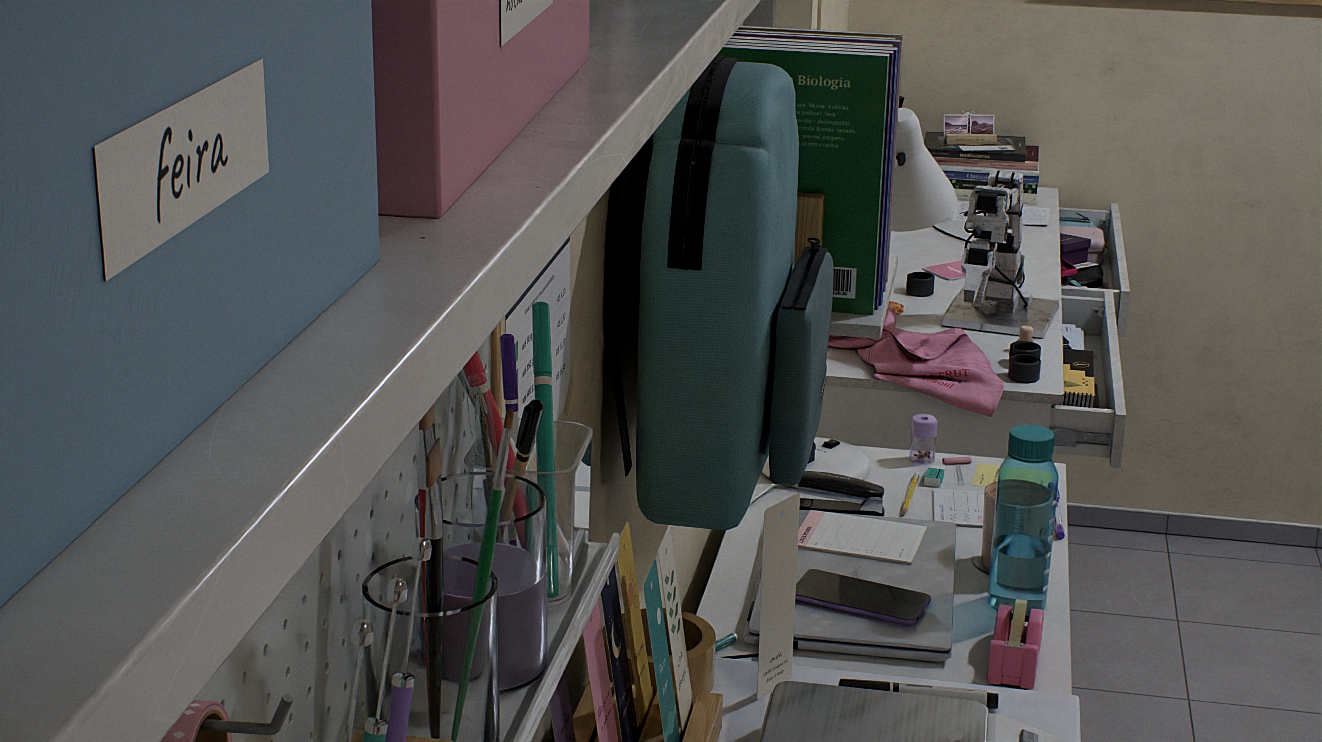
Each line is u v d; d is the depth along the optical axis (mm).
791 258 1822
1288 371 4053
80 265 299
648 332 1669
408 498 1081
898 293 3326
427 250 454
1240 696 3568
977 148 3874
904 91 4001
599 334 1697
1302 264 3972
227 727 712
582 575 1205
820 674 1707
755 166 1631
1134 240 4019
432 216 479
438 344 409
